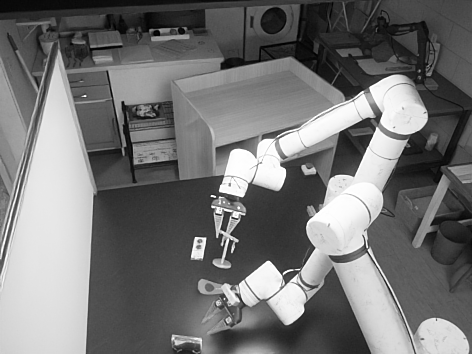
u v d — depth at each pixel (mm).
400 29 3218
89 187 2209
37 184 1278
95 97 3455
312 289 1622
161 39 3686
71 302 1507
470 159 3359
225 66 5367
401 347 1213
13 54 2801
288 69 3330
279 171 1667
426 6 3625
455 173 2602
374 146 1523
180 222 2165
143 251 2013
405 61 3653
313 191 2375
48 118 1522
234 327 1722
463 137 3401
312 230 1157
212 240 2077
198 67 3498
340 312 1788
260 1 525
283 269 1953
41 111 1359
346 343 1682
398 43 4037
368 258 1156
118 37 3608
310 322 1748
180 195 2321
